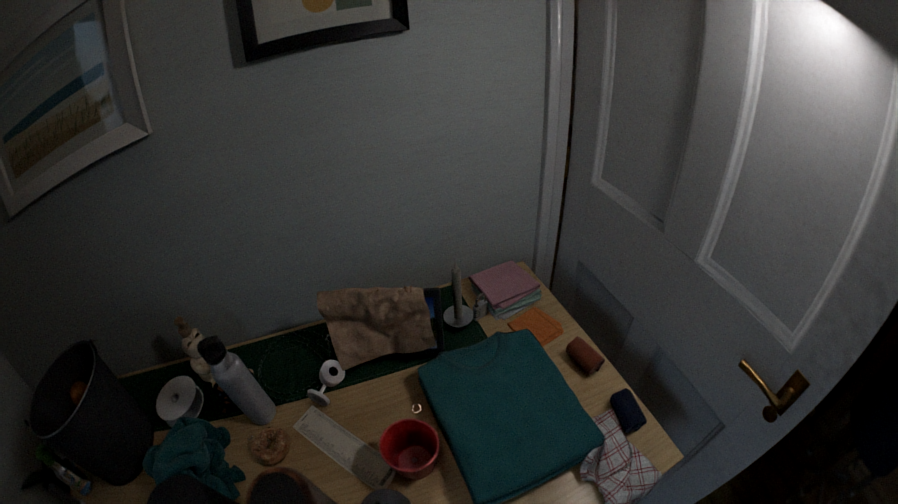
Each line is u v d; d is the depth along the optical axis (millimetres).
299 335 906
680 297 689
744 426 524
